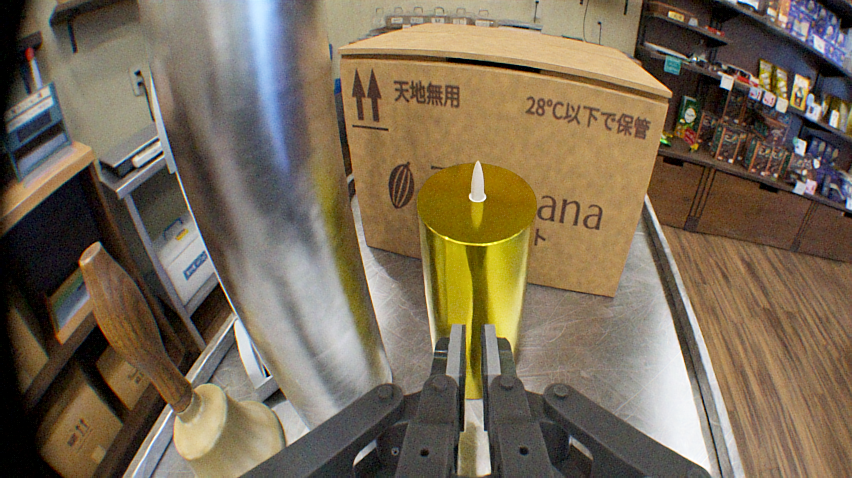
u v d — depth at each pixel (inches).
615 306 11.40
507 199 6.81
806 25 49.49
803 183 61.06
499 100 8.92
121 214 26.04
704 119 71.49
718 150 65.97
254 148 3.03
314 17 3.47
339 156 4.85
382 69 8.90
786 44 60.56
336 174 4.69
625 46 72.40
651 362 9.49
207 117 2.47
